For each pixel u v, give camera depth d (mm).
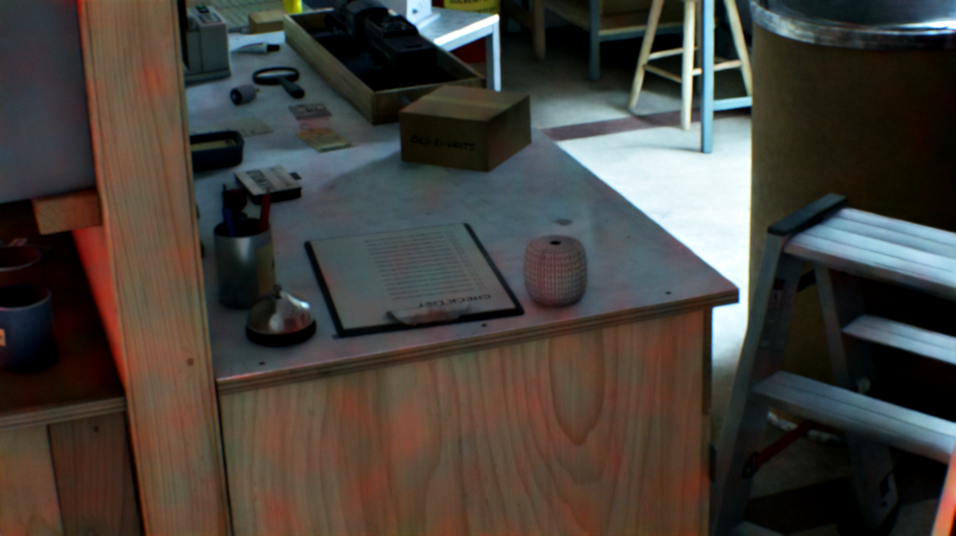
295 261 2249
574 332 2058
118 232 1829
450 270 2190
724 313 4257
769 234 2679
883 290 3450
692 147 5469
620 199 2423
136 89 1783
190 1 3316
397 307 2086
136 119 1794
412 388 2025
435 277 2170
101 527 1963
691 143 5507
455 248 2260
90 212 1842
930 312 3472
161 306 1874
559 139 5591
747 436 2721
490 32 4317
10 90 1784
